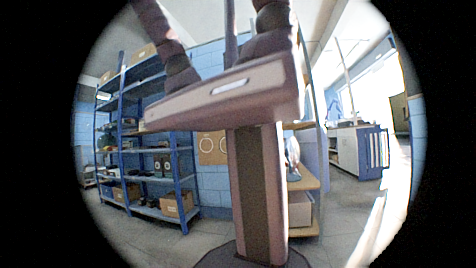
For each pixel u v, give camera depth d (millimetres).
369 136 1645
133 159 1534
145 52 1176
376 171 1569
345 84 3769
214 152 1252
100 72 2146
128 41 1650
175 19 1528
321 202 748
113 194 1247
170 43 365
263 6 261
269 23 248
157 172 1127
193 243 865
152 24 306
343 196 1349
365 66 2632
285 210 471
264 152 476
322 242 758
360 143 1675
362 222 835
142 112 1515
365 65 2623
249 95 183
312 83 787
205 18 1630
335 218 996
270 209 461
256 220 485
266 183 469
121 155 1195
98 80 2337
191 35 1933
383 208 905
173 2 1240
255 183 489
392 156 2473
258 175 484
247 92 183
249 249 497
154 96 1475
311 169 1574
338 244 697
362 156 1660
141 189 1491
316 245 745
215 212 1240
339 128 2169
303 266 421
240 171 519
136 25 1404
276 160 461
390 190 1151
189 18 1572
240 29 1954
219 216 1230
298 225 840
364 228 761
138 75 1431
